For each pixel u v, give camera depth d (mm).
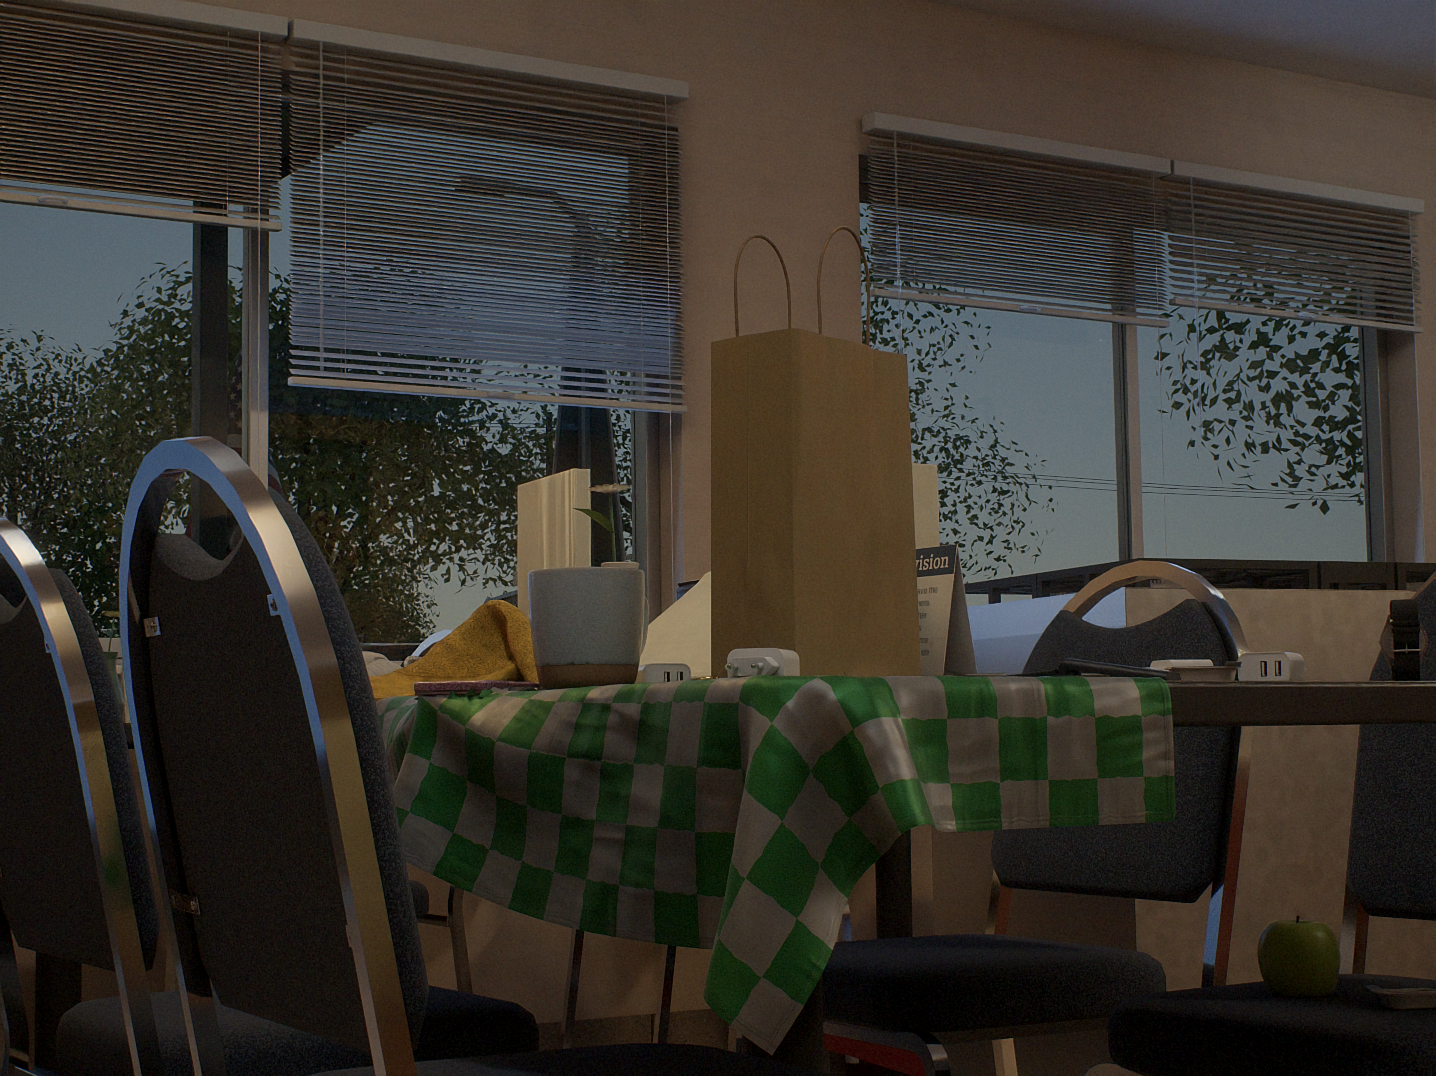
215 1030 1707
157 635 1650
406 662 2309
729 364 1744
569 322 4897
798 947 1380
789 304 1842
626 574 1800
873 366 1804
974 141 5501
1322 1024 1905
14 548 1940
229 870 1595
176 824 1695
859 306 5356
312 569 1395
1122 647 2709
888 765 1401
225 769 1564
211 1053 1704
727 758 1466
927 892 5319
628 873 1546
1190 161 5954
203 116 4516
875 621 1775
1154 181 5824
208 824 1622
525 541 2615
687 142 5142
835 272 5328
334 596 1390
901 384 1827
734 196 5197
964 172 5501
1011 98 5652
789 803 1402
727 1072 1647
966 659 1954
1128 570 2781
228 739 1547
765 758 1409
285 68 4648
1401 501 6368
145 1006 1870
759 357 1723
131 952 1867
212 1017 1707
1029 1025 2406
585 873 1591
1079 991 2431
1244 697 1601
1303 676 1835
